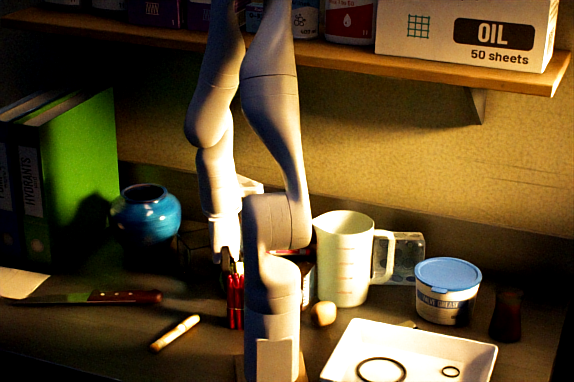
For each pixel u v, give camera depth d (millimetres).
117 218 1970
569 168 1904
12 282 1944
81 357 1710
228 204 1778
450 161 1991
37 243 1979
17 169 1924
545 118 1885
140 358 1710
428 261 1880
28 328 1793
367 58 1742
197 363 1698
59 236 1998
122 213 1967
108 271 1997
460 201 2016
